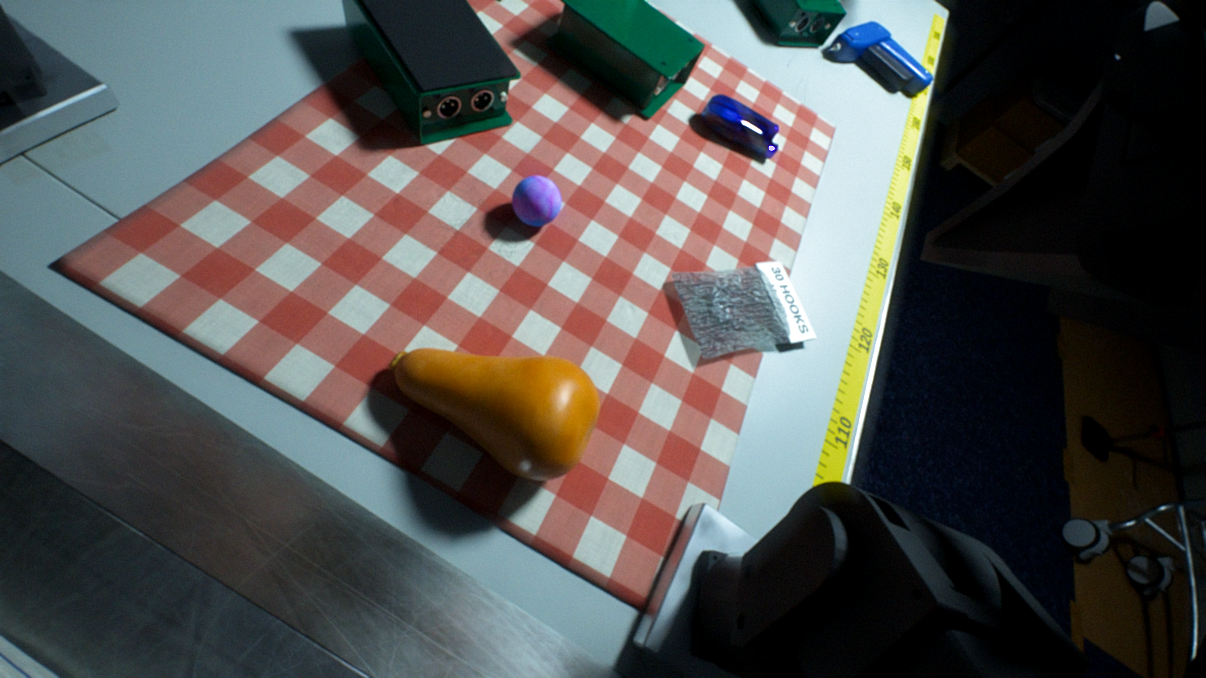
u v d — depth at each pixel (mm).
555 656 234
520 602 249
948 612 134
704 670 246
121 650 160
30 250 248
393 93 350
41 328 225
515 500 269
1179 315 153
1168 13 96
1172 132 85
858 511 173
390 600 208
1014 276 133
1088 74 2197
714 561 262
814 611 173
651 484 297
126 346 243
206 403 244
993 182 2339
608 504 284
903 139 588
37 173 265
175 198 281
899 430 1557
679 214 407
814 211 469
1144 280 94
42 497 170
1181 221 81
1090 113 111
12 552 161
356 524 233
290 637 174
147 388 231
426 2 350
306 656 173
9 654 143
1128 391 2067
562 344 320
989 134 2216
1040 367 1943
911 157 575
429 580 230
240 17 353
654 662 257
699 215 414
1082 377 2003
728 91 510
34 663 148
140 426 211
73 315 242
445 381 248
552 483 279
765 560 196
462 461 269
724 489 313
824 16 582
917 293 1896
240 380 253
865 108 592
